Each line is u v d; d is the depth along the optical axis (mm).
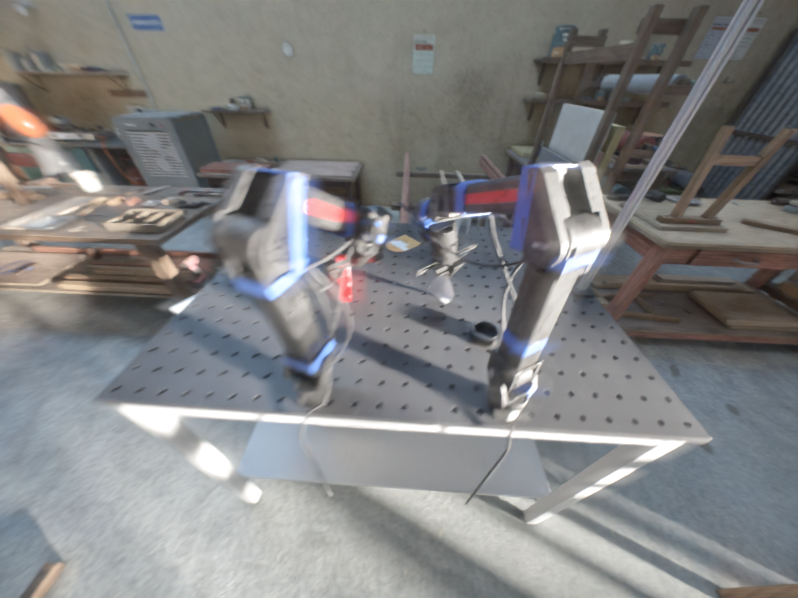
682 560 1009
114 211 1628
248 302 774
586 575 976
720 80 2661
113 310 2013
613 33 2490
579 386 580
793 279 2044
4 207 1654
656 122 2916
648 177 606
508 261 969
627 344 674
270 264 291
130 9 2546
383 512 1110
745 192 2731
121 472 1202
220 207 303
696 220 1337
